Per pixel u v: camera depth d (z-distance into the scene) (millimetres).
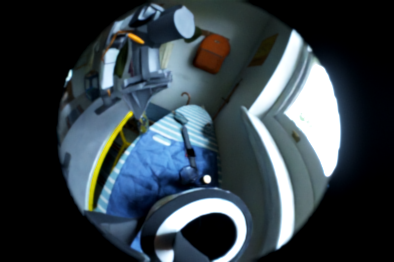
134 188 154
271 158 149
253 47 460
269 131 314
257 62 376
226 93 917
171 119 411
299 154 131
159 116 973
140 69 98
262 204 120
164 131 341
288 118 225
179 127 396
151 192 170
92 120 197
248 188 198
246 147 305
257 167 210
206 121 532
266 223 64
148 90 134
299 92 157
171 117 422
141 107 155
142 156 228
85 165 92
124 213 88
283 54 127
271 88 272
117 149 853
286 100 237
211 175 284
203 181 163
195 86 933
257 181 182
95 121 207
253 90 385
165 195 181
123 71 810
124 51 516
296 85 165
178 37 65
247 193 189
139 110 159
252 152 261
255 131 240
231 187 271
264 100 322
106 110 279
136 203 128
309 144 102
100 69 652
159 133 320
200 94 989
